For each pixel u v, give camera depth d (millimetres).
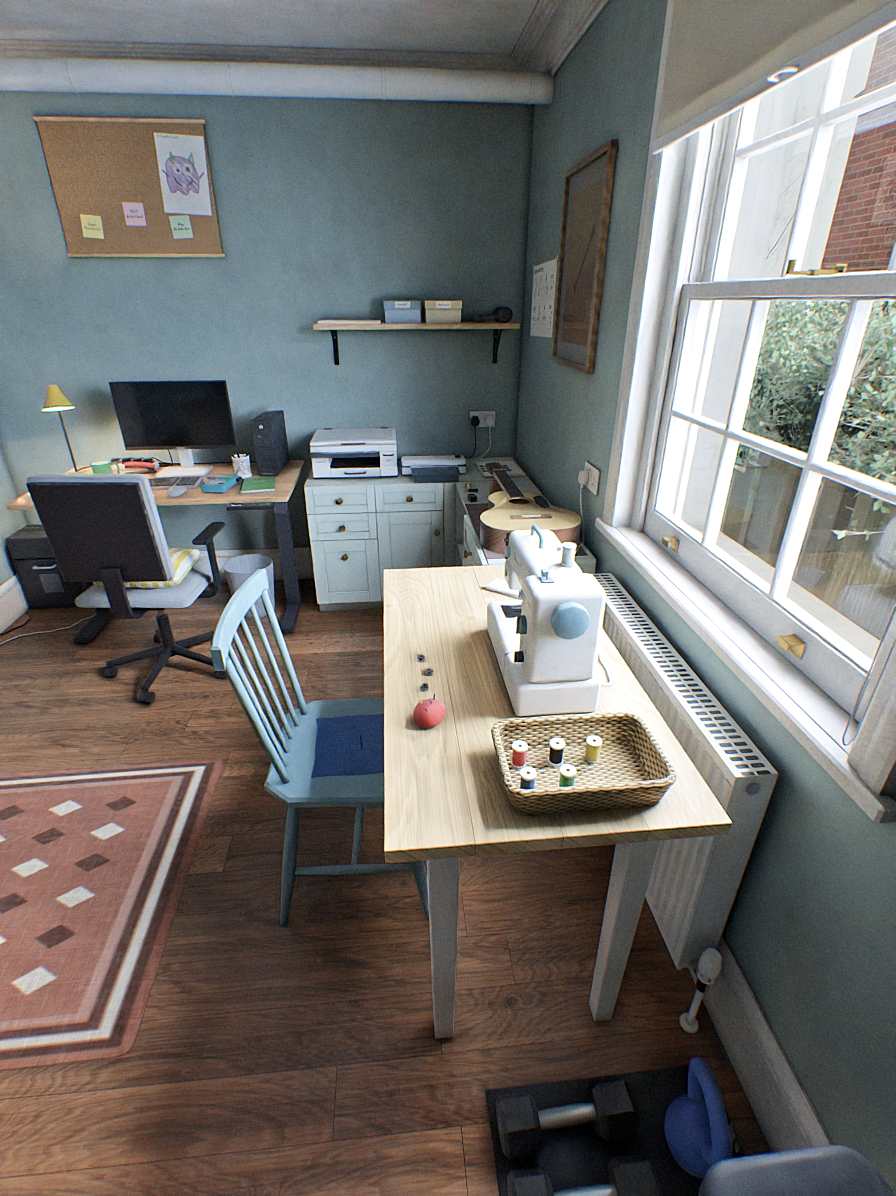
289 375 3067
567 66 2159
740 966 1287
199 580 2493
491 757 1114
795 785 1080
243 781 2071
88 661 2762
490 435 3286
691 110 1272
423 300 2966
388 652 1447
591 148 1958
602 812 993
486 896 1670
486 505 2549
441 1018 1303
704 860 1193
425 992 1436
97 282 2793
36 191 2610
